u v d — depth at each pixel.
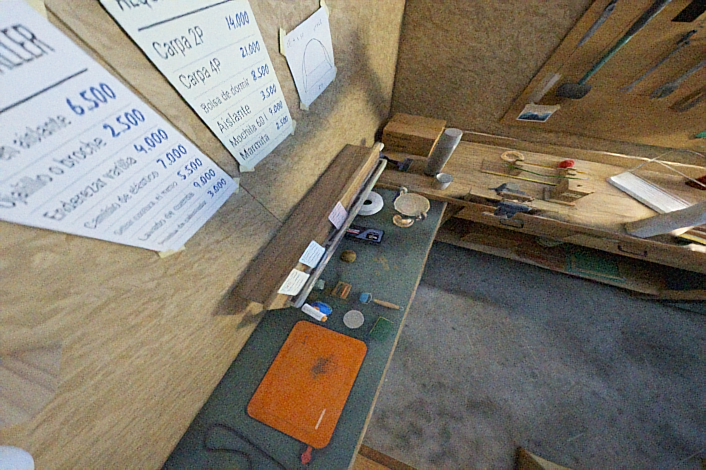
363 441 1.224
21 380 0.200
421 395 1.320
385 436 1.231
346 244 0.970
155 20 0.217
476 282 1.663
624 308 1.529
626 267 1.521
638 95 0.806
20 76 0.164
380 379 0.709
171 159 0.287
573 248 1.550
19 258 0.206
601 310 1.528
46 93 0.178
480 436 1.216
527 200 0.887
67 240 0.231
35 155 0.186
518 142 1.145
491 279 1.671
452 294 1.624
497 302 1.582
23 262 0.209
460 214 1.167
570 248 1.564
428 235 0.978
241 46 0.306
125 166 0.246
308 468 0.608
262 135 0.415
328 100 0.585
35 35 0.163
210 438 0.649
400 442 1.216
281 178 0.543
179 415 0.589
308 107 0.511
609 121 0.918
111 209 0.251
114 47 0.203
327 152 0.720
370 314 0.813
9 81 0.161
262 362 0.746
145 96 0.238
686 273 1.410
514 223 1.086
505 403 1.286
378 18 0.640
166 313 0.396
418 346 1.456
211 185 0.360
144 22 0.210
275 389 0.699
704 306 1.314
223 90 0.310
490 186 1.064
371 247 0.958
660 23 0.634
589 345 1.422
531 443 1.194
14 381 0.196
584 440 1.192
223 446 0.639
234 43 0.296
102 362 0.325
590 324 1.485
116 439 0.418
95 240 0.253
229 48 0.293
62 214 0.217
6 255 0.198
